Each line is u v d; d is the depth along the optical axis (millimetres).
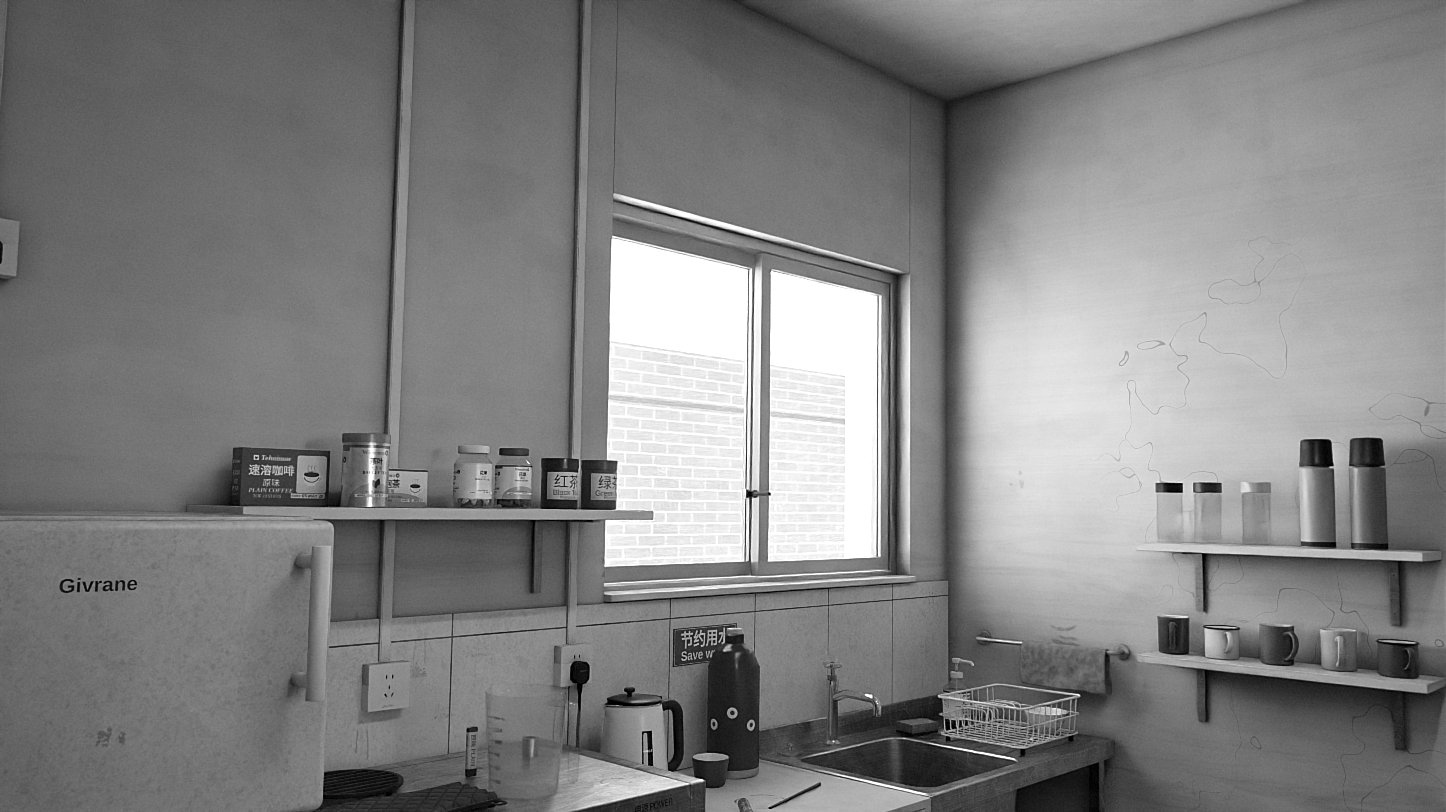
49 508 1776
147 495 1880
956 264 3621
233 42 2018
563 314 2523
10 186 1757
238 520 1364
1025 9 2998
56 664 1206
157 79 1922
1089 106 3334
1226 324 3013
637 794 1917
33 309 1772
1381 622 2710
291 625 1392
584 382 2557
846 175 3291
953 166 3654
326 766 2073
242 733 1343
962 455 3557
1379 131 2786
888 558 3449
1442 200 2681
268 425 2032
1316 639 2808
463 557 2310
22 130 1772
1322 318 2848
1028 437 3400
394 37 2250
